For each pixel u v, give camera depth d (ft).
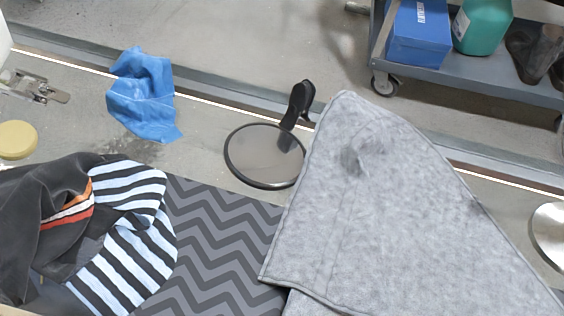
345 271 2.480
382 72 7.579
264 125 3.043
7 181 2.800
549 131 7.490
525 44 7.463
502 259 2.597
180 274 2.519
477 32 7.355
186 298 2.449
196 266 2.545
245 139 2.979
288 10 8.941
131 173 2.818
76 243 2.602
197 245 2.612
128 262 2.538
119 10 8.827
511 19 7.251
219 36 8.505
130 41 8.381
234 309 2.424
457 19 7.608
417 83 7.990
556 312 2.441
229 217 2.711
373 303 2.366
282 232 2.642
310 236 2.583
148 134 2.927
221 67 8.086
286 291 2.482
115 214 2.665
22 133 2.932
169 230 2.648
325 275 2.464
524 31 7.982
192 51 8.281
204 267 2.543
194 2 9.003
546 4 9.220
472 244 2.644
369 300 2.376
